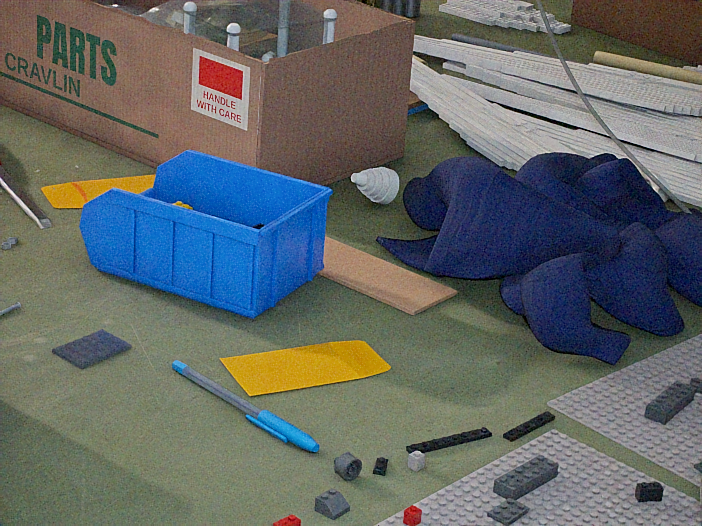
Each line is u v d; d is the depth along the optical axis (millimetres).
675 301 1377
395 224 1479
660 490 1091
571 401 1210
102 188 1495
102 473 1082
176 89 1506
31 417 1139
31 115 1653
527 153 1626
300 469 1104
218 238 1278
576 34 2041
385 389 1209
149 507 1051
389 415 1176
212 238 1278
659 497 1094
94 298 1307
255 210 1381
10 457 1091
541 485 1104
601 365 1266
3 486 1060
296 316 1304
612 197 1404
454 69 1879
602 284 1303
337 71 1506
